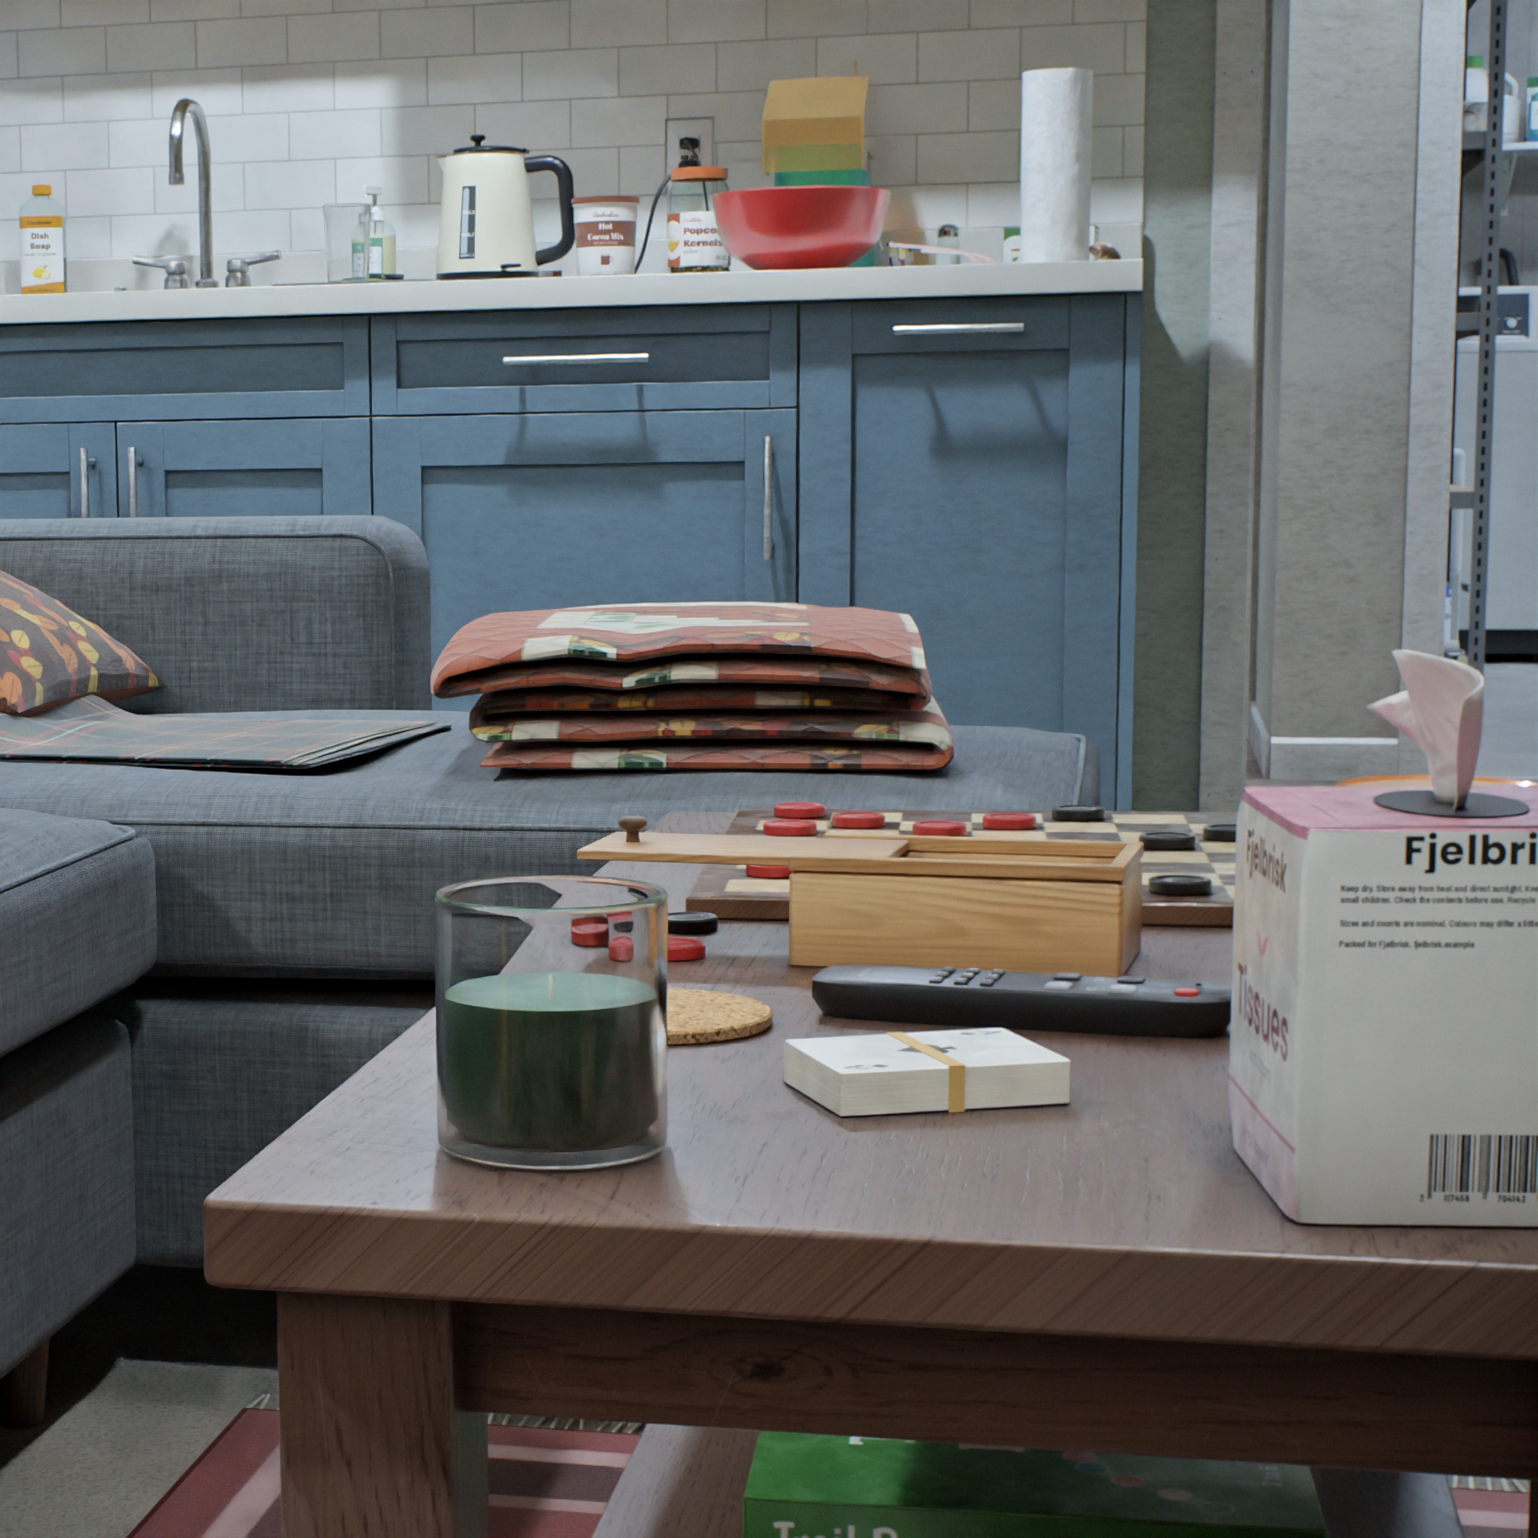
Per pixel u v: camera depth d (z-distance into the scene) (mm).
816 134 4647
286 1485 1019
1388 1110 924
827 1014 1284
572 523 4251
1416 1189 926
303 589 2849
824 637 2193
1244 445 4545
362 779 2244
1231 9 4461
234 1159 2177
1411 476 5769
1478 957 913
